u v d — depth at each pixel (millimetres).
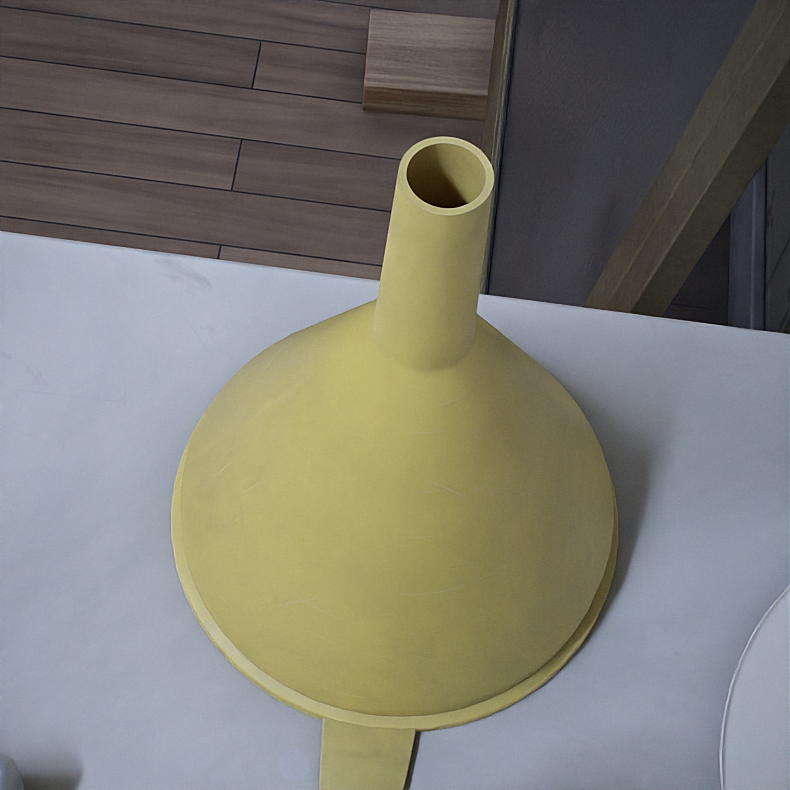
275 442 396
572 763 422
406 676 408
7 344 469
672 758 424
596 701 430
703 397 475
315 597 400
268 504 399
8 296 477
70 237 1435
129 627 432
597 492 432
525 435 389
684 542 453
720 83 737
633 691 432
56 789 411
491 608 403
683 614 443
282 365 408
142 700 423
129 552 442
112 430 459
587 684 432
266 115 1509
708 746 426
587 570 426
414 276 330
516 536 397
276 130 1501
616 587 446
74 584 437
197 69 1529
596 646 437
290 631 409
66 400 462
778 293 1303
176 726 421
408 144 1503
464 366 363
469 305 344
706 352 482
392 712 418
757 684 418
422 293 334
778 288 1306
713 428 470
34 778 412
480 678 414
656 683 434
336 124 1508
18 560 439
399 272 333
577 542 419
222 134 1496
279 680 422
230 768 416
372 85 1485
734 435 469
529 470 393
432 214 312
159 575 439
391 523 382
